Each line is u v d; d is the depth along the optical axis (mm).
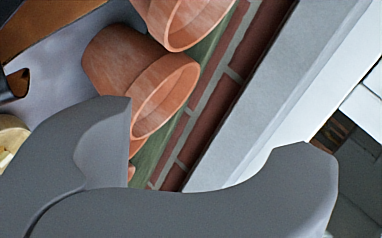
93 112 163
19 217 104
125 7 546
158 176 832
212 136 643
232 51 597
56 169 123
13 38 343
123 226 106
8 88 282
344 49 539
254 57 579
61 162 126
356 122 574
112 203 113
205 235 107
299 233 112
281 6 522
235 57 598
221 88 639
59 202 111
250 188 126
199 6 493
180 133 738
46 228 102
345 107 574
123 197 116
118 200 115
